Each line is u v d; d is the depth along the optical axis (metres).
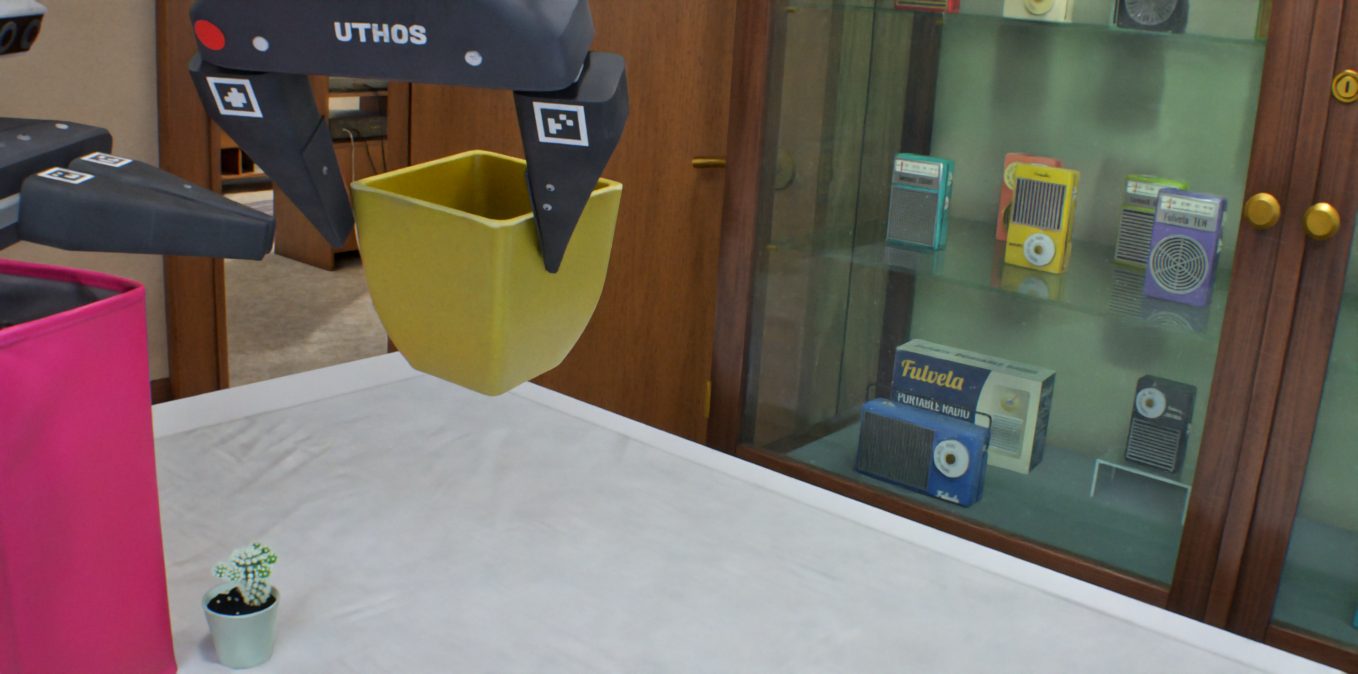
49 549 0.663
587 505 1.118
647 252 1.856
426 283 0.487
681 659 0.861
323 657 0.827
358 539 1.014
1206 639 0.925
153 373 3.218
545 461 1.218
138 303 0.713
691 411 1.852
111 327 0.691
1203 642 0.920
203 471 1.129
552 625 0.897
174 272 3.146
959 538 1.096
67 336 0.655
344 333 4.091
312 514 1.055
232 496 1.079
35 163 0.479
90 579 0.700
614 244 1.899
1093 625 0.941
